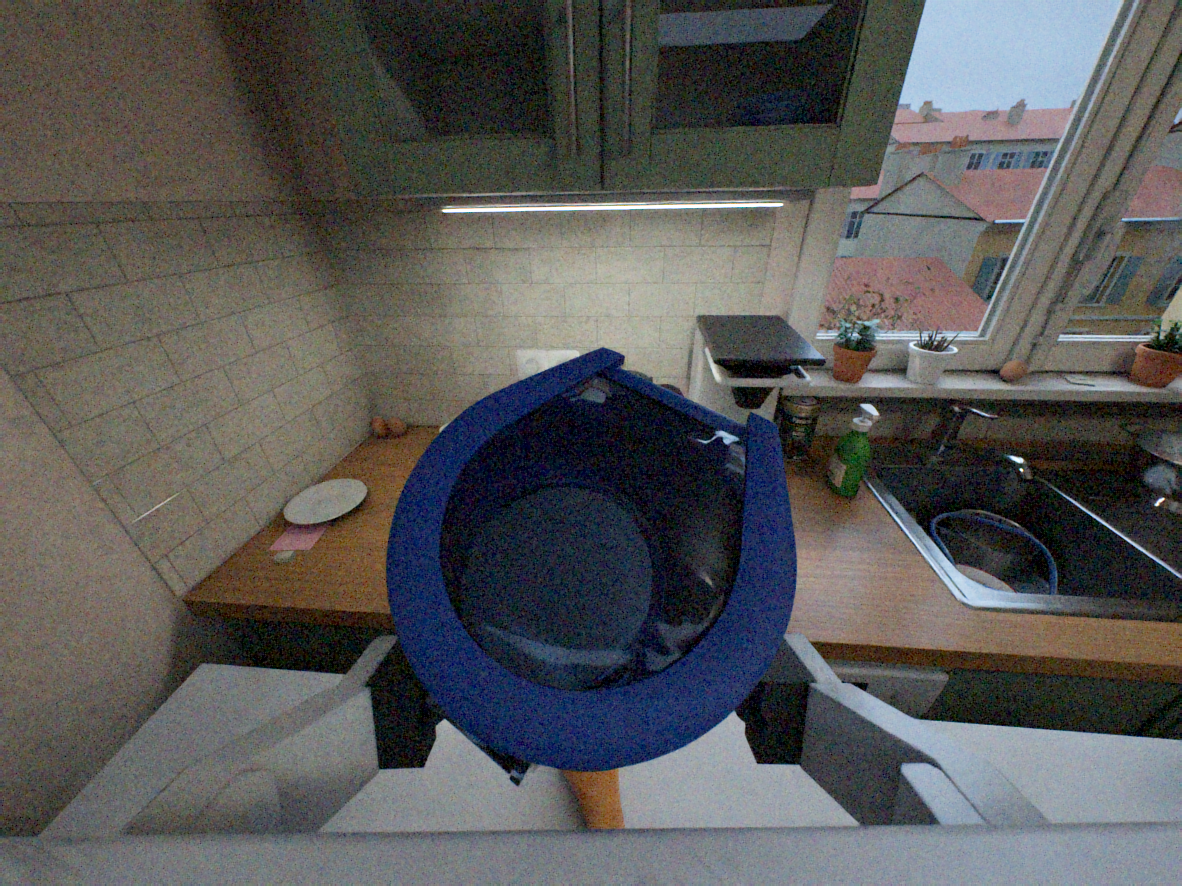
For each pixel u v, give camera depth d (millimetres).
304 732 66
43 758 527
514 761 66
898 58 474
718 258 916
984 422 1047
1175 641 582
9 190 485
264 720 510
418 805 436
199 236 690
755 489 71
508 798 439
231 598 674
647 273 944
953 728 490
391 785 451
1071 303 894
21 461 500
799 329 969
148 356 622
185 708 524
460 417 80
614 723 54
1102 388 892
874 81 485
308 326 925
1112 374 958
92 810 437
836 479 873
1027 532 912
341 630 742
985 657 577
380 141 557
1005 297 908
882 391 925
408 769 464
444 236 942
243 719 512
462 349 1072
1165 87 710
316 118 858
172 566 665
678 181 550
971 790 56
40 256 507
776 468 73
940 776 58
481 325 1036
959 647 580
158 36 628
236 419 763
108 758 593
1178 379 927
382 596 673
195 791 56
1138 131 740
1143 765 455
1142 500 853
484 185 572
